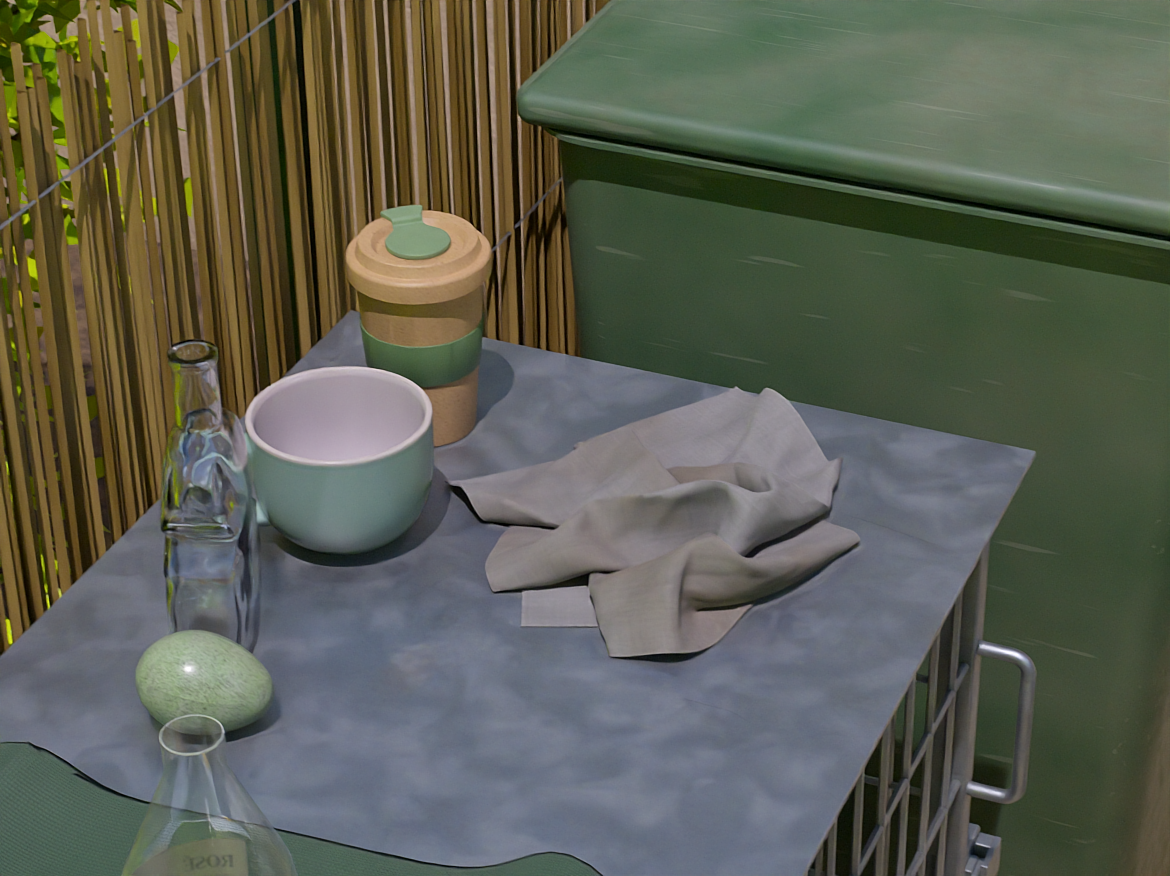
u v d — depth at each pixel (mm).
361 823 1556
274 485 1732
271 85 2002
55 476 1814
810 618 1715
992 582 2159
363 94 2138
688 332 2145
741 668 1672
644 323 2158
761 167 2030
